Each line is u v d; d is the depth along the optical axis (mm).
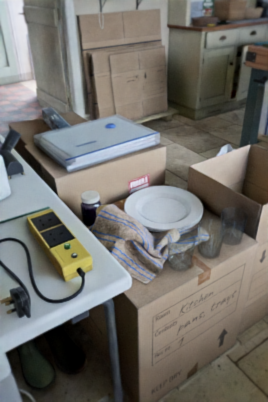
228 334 1260
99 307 1141
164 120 3734
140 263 964
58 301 700
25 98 4612
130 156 1258
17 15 4975
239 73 3695
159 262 976
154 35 3502
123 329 1003
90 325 1322
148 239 990
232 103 3927
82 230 909
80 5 3042
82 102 3445
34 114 4042
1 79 5162
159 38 3545
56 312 688
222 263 1000
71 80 3347
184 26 3397
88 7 3088
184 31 3457
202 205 1186
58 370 1367
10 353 1435
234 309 1192
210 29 3272
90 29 3128
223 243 1068
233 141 3235
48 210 913
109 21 3197
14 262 811
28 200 1041
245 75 3786
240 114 3870
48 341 1443
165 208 1209
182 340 1074
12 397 1129
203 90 3609
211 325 1143
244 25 3485
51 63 3564
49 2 3152
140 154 1276
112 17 3200
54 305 700
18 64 5247
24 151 1503
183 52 3561
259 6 3792
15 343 656
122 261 965
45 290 735
